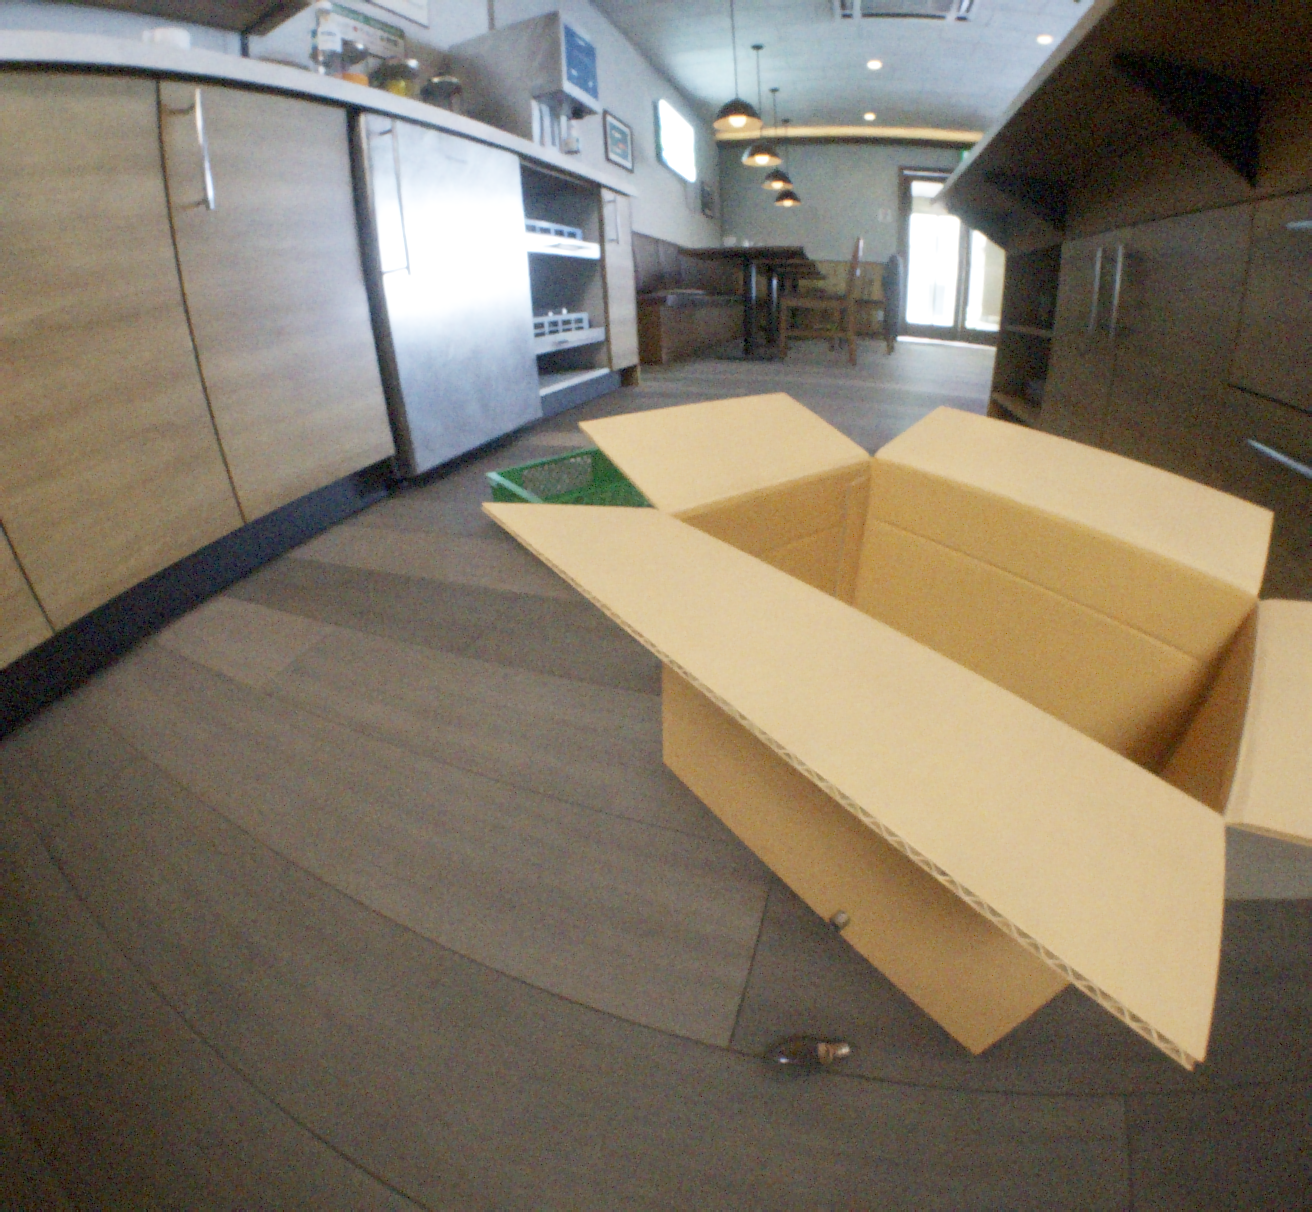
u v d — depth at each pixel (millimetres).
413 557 872
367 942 314
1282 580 357
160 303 564
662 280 3888
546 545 228
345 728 512
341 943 311
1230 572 236
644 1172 193
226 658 627
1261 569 227
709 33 2825
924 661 186
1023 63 2523
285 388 817
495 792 441
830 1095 222
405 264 941
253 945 299
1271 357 356
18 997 206
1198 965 61
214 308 650
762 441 436
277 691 565
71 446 493
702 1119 218
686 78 3668
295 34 991
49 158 339
